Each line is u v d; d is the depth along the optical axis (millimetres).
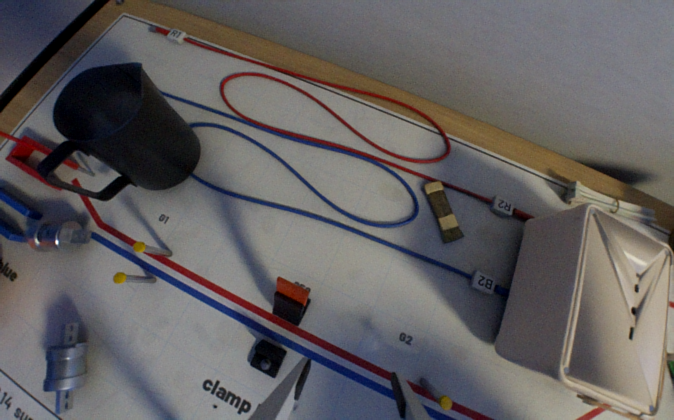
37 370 205
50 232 215
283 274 238
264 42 327
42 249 220
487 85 285
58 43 365
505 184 273
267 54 320
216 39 327
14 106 290
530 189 272
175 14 341
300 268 240
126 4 347
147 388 205
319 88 305
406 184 266
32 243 214
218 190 259
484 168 278
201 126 285
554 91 256
